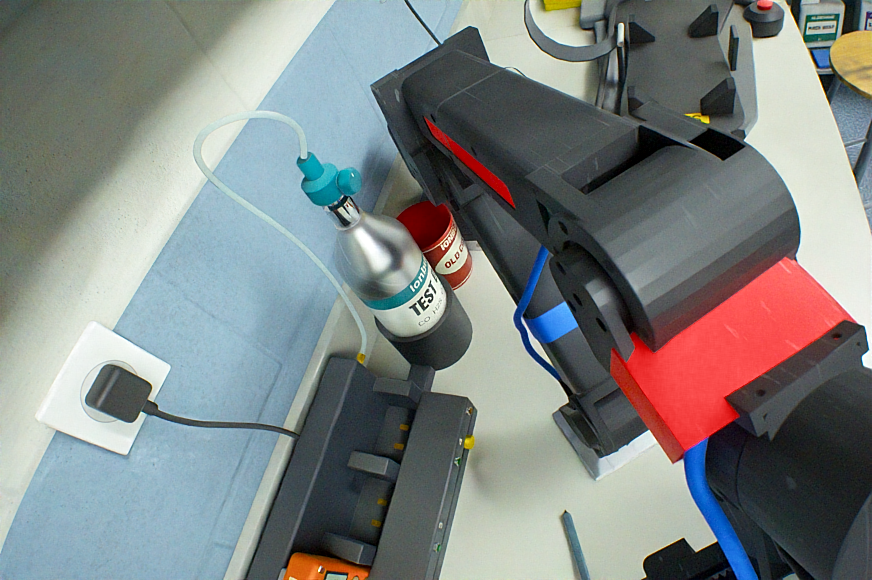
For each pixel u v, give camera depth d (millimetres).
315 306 592
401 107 328
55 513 312
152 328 392
